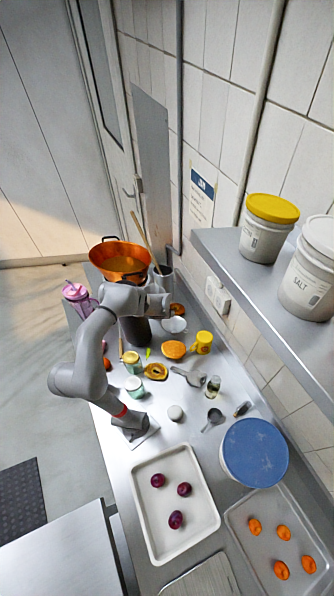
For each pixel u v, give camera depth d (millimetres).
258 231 349
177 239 1048
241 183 525
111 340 949
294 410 697
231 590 568
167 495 669
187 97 610
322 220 282
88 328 336
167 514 642
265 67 377
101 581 545
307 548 662
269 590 593
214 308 960
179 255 1069
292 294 311
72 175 1860
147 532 586
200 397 878
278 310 332
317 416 609
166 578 570
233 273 365
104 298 404
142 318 823
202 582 566
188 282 1125
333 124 333
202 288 994
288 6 330
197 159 673
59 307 2052
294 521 695
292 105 375
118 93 1047
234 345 913
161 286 1083
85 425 1524
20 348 1750
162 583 564
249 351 818
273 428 684
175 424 798
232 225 612
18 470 1310
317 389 272
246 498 673
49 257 2288
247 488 725
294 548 656
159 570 576
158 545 600
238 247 417
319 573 634
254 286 356
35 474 1315
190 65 557
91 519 607
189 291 1104
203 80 535
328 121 337
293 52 345
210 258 395
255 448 638
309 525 668
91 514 613
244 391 933
